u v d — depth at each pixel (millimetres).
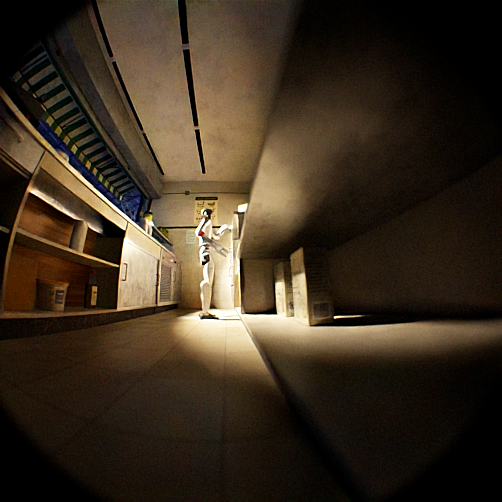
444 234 360
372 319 547
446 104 129
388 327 400
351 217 574
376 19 70
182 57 1351
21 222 564
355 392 156
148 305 1719
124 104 1767
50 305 623
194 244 3391
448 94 113
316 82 164
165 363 523
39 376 232
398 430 77
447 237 350
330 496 77
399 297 535
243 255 1121
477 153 182
